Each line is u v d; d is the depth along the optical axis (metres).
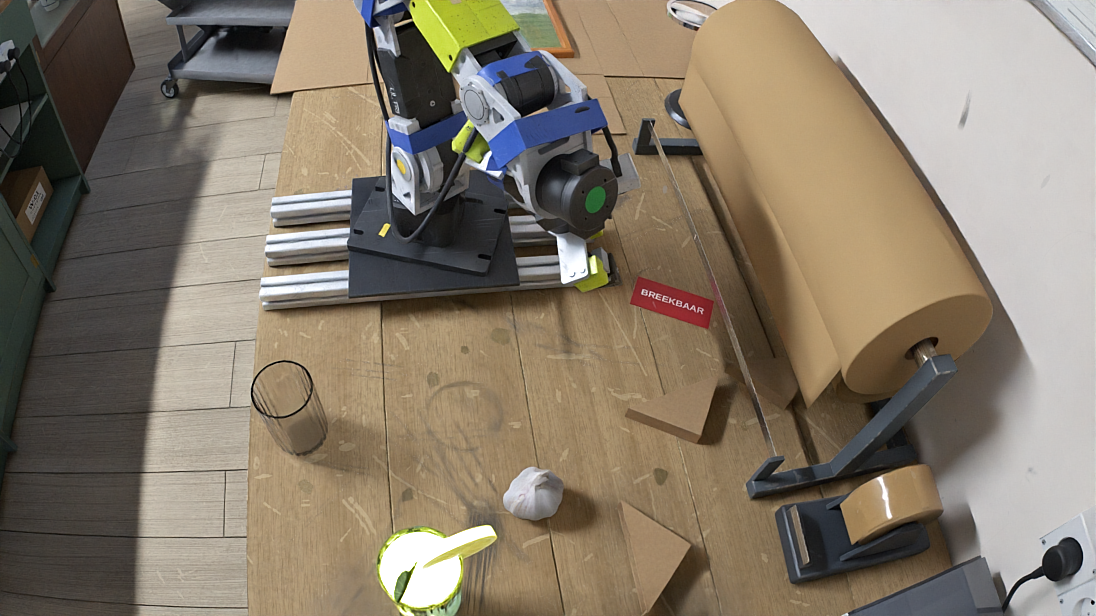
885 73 0.760
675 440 0.752
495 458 0.718
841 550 0.658
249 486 0.662
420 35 0.636
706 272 0.824
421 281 0.798
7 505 1.359
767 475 0.702
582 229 0.563
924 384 0.556
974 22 0.578
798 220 0.643
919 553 0.679
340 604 0.605
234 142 2.243
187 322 1.783
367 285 0.787
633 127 1.071
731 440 0.758
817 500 0.692
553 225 0.637
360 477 0.687
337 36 1.159
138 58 2.562
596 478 0.716
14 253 1.523
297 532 0.642
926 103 0.692
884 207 0.570
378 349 0.780
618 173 0.627
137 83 2.444
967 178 0.643
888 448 0.763
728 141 0.791
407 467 0.700
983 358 0.644
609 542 0.675
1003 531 0.602
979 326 0.566
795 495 0.724
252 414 0.712
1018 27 0.514
